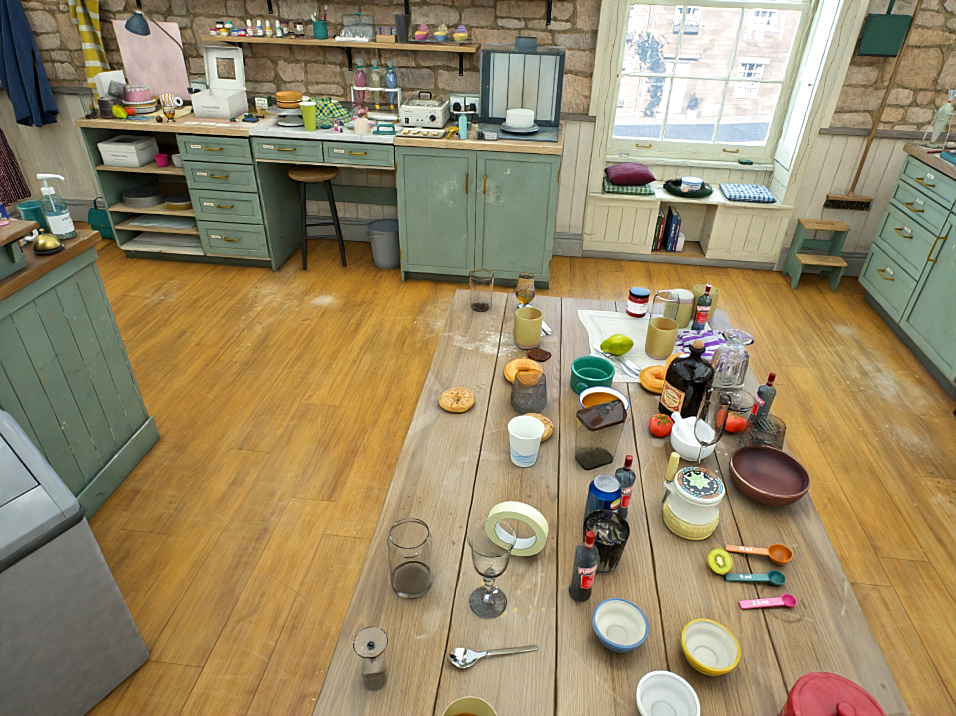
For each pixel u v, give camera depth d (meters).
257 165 3.629
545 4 3.600
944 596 2.054
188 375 3.002
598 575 1.127
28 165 4.423
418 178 3.543
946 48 3.492
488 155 3.421
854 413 2.893
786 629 1.045
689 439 1.389
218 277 3.914
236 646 1.836
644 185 4.092
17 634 1.411
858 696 0.855
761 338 3.458
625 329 1.890
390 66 3.876
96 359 2.206
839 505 2.391
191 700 1.700
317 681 1.755
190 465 2.477
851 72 3.605
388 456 2.554
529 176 3.464
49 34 4.010
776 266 4.225
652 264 4.274
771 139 4.169
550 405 1.556
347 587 2.019
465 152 3.426
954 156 3.079
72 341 2.084
